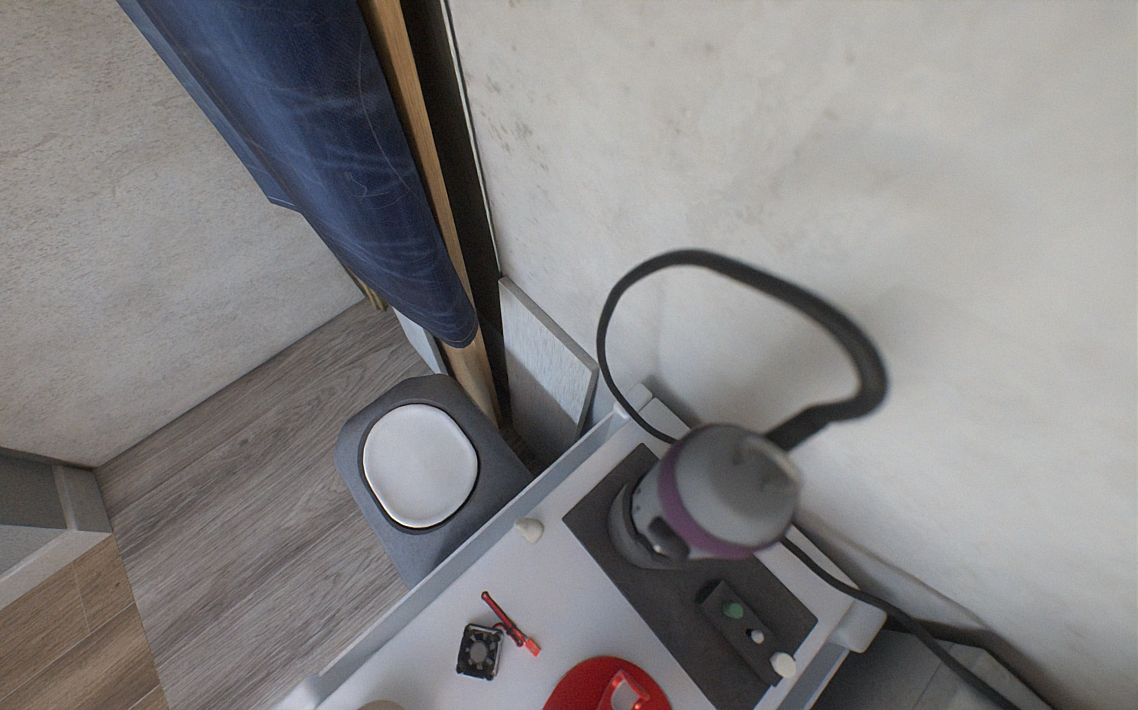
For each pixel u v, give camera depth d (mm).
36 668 894
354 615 918
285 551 984
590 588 337
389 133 344
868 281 193
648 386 451
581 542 348
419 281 456
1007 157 133
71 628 927
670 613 322
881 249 180
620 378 499
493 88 337
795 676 306
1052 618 226
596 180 305
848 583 332
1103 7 104
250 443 1112
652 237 295
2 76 580
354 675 317
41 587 968
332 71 295
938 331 182
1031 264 145
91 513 1003
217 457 1098
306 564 969
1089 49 110
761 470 145
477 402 1117
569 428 716
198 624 922
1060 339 151
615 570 337
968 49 126
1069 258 136
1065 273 139
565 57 256
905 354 200
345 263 564
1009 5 115
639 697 253
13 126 616
